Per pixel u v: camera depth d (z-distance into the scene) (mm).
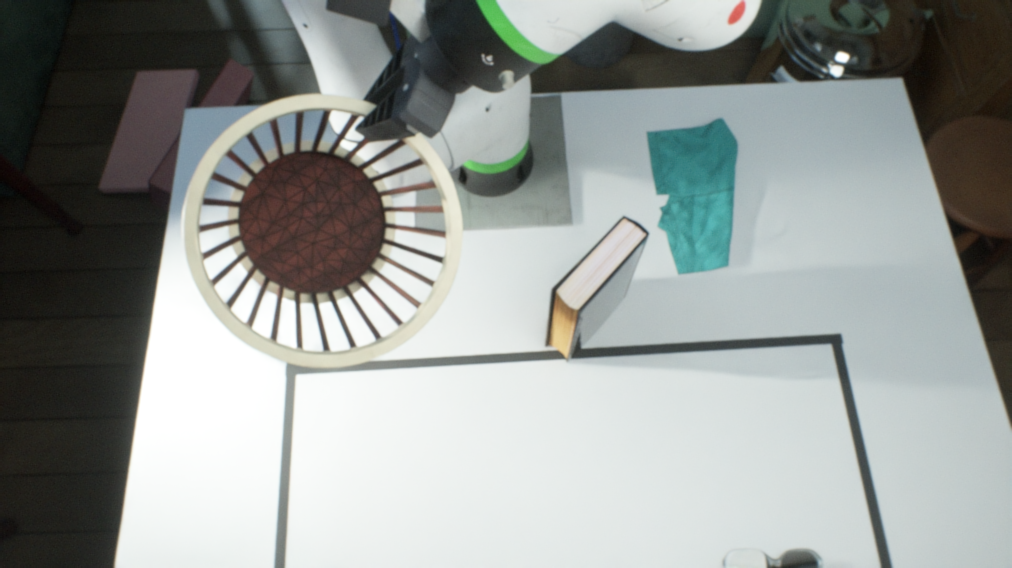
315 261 943
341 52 883
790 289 1212
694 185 1281
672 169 1300
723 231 1240
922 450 1109
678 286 1217
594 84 2300
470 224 1256
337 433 1129
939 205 1270
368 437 1126
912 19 1829
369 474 1104
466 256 1243
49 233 2118
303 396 1152
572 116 1350
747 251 1240
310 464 1111
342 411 1142
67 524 1805
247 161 1321
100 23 2418
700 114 1349
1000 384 1914
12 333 2001
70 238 2111
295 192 924
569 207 1267
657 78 2306
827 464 1102
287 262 932
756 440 1117
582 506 1083
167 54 2365
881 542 1058
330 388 1156
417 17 556
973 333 1179
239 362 1175
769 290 1212
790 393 1145
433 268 1235
